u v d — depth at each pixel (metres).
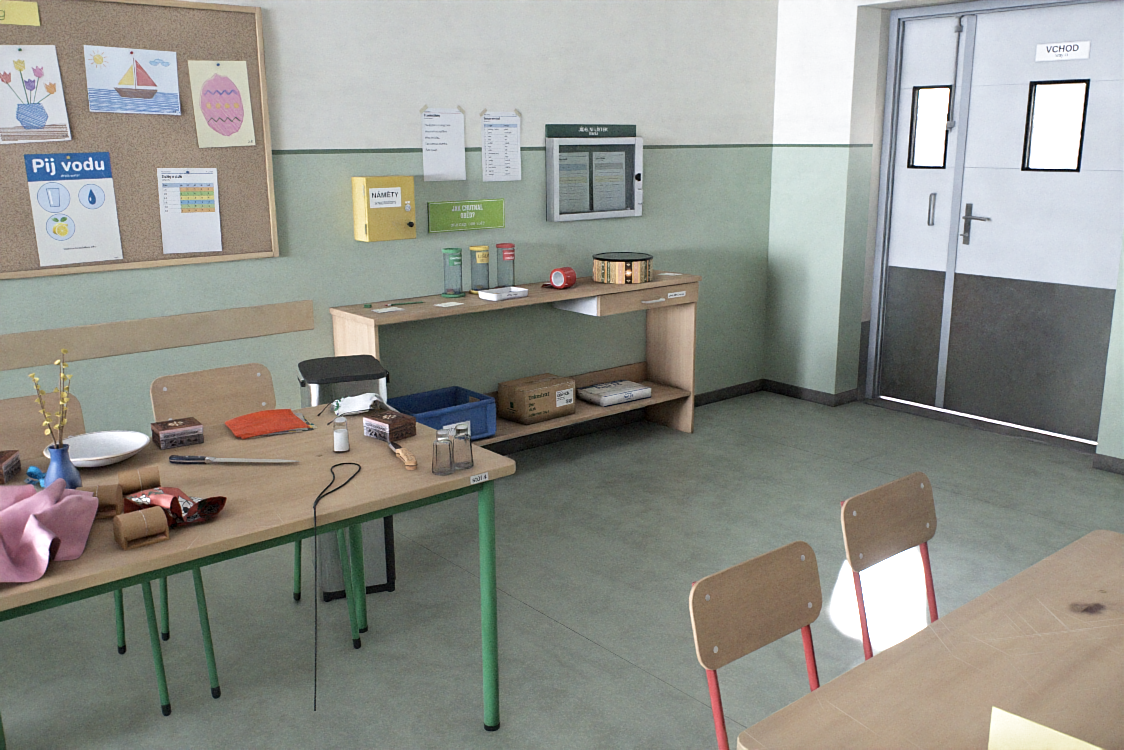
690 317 4.947
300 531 2.096
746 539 3.740
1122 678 1.562
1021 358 5.068
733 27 5.239
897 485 2.179
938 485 4.308
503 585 3.365
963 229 5.200
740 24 5.269
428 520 3.938
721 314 5.578
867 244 5.502
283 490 2.203
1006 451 4.766
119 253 3.460
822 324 5.537
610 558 3.577
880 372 5.712
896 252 5.516
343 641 2.996
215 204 3.646
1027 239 4.954
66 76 3.262
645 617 3.138
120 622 2.876
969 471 4.485
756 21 5.344
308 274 3.941
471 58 4.248
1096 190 4.672
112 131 3.380
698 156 5.239
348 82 3.908
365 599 3.037
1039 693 1.521
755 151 5.522
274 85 3.721
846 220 5.334
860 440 4.947
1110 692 1.523
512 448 4.762
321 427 2.679
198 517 2.044
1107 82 4.564
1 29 3.122
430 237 4.272
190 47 3.495
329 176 3.925
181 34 3.468
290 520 2.030
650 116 4.970
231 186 3.673
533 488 4.291
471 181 4.356
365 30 3.915
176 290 3.621
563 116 4.619
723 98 5.284
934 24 5.149
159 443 2.496
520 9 4.364
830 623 3.094
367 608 3.205
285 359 3.941
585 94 4.680
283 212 3.830
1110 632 1.706
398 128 4.083
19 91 3.183
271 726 2.565
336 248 3.999
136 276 3.523
